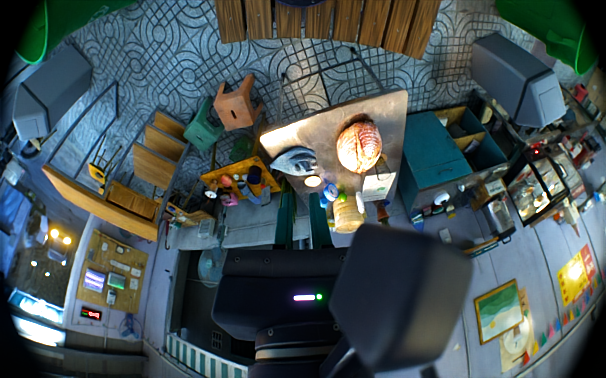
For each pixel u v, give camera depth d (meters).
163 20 0.645
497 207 0.837
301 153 0.773
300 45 0.974
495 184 0.889
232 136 1.566
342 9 0.275
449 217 1.130
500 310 0.630
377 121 0.643
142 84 0.947
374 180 0.965
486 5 0.484
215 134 1.227
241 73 1.094
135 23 0.569
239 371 1.123
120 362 0.977
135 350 1.323
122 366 0.969
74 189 0.465
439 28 0.763
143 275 2.040
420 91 1.212
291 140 0.714
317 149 0.763
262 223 1.920
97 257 1.309
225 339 2.102
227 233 2.036
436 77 1.082
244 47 0.945
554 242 0.514
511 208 0.923
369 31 0.311
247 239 1.881
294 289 0.085
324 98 1.317
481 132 1.004
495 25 0.562
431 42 0.863
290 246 0.127
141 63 0.812
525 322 0.446
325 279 0.091
